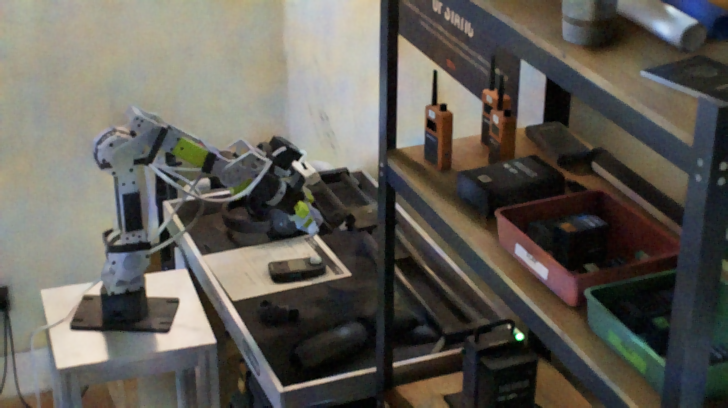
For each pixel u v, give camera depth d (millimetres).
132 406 3900
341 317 2839
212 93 3953
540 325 1879
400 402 2538
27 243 3928
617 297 1835
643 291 1849
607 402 1736
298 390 2538
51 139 3822
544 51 1738
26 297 4000
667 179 2206
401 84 3203
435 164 2270
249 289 2942
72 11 3689
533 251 1936
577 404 2535
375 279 2984
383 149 2325
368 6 3318
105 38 3757
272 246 3118
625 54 1689
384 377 2567
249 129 4049
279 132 4092
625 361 1751
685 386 1563
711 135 1424
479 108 2825
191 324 2805
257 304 2885
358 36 3416
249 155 2747
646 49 1706
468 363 2417
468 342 2404
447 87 2959
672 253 1905
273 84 4016
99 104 3833
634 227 2020
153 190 4012
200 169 2711
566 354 1821
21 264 3949
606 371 1736
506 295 1966
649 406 1667
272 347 2734
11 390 4091
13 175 3824
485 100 2321
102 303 2783
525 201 2128
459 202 2170
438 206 2157
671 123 1495
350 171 3390
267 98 4028
